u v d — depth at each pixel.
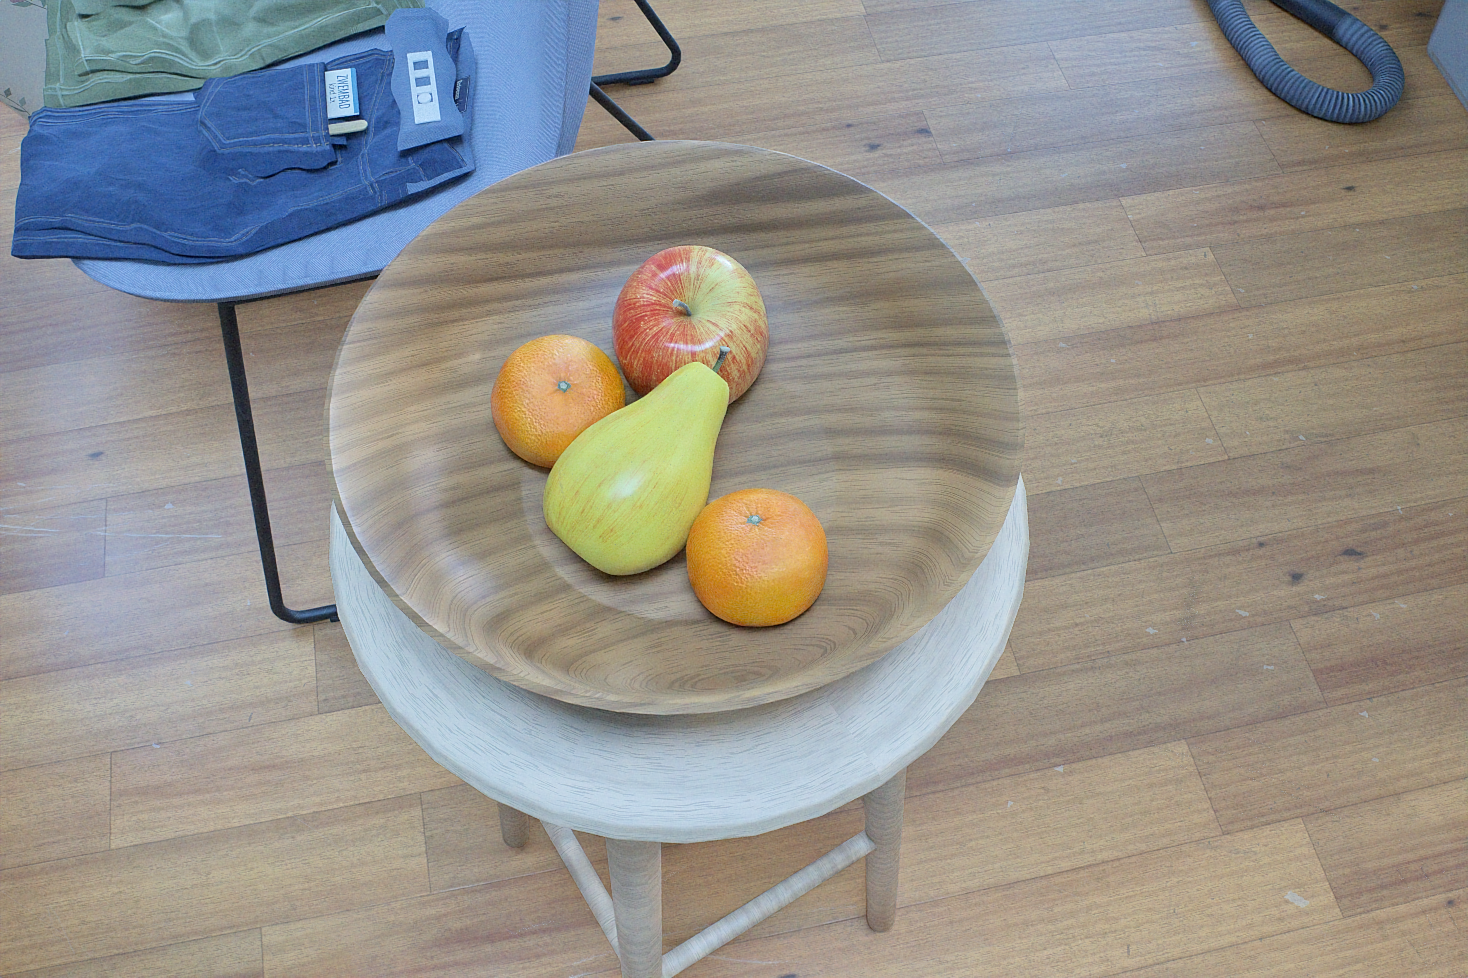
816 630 0.591
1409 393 1.506
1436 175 1.687
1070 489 1.434
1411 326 1.557
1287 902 1.206
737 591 0.573
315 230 0.985
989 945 1.184
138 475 1.428
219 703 1.294
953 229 1.624
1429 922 1.196
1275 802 1.255
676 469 0.584
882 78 1.762
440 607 0.553
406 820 1.237
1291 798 1.257
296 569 1.372
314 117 0.990
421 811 1.242
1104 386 1.505
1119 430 1.474
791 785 0.584
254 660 1.318
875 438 0.652
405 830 1.232
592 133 1.702
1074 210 1.644
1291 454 1.461
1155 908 1.202
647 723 0.598
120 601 1.350
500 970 1.168
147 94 1.075
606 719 0.599
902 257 0.648
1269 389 1.506
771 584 0.571
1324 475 1.447
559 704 0.602
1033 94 1.750
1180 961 1.178
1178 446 1.464
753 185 0.671
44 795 1.243
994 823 1.243
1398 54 1.806
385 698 0.606
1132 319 1.556
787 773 0.587
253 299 1.060
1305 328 1.553
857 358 0.670
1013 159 1.688
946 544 0.580
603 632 0.599
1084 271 1.593
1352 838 1.237
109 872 1.206
